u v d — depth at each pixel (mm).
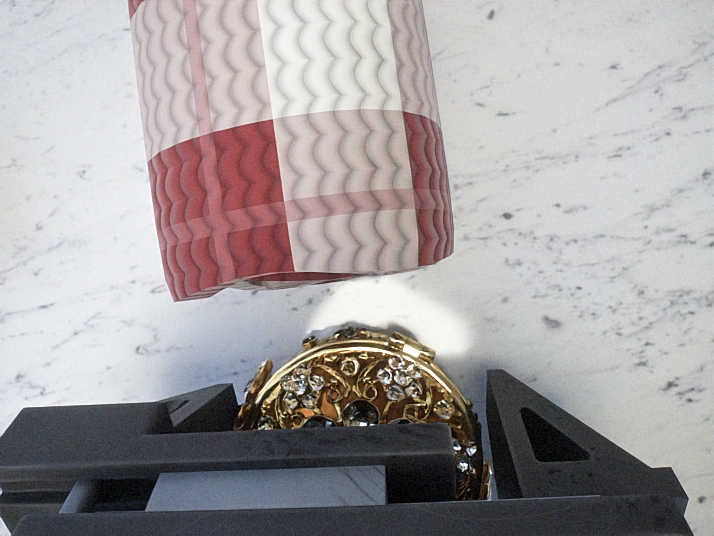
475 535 80
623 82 173
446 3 176
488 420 155
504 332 172
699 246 170
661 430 169
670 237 171
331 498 91
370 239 107
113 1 180
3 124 180
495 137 174
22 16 181
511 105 174
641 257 171
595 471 117
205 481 97
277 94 106
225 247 109
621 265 171
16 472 101
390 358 142
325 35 107
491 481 170
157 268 176
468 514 83
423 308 173
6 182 179
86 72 180
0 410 176
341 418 138
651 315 170
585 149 173
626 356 170
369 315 173
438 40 176
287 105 106
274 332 174
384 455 95
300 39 106
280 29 106
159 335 176
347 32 108
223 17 108
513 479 123
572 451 127
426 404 139
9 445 106
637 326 170
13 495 108
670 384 169
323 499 91
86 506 99
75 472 100
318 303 174
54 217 178
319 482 94
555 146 173
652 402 169
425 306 173
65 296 177
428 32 176
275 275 117
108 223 178
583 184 173
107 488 107
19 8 182
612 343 170
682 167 172
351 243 106
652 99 173
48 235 178
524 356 171
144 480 105
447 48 176
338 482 94
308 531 83
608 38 174
